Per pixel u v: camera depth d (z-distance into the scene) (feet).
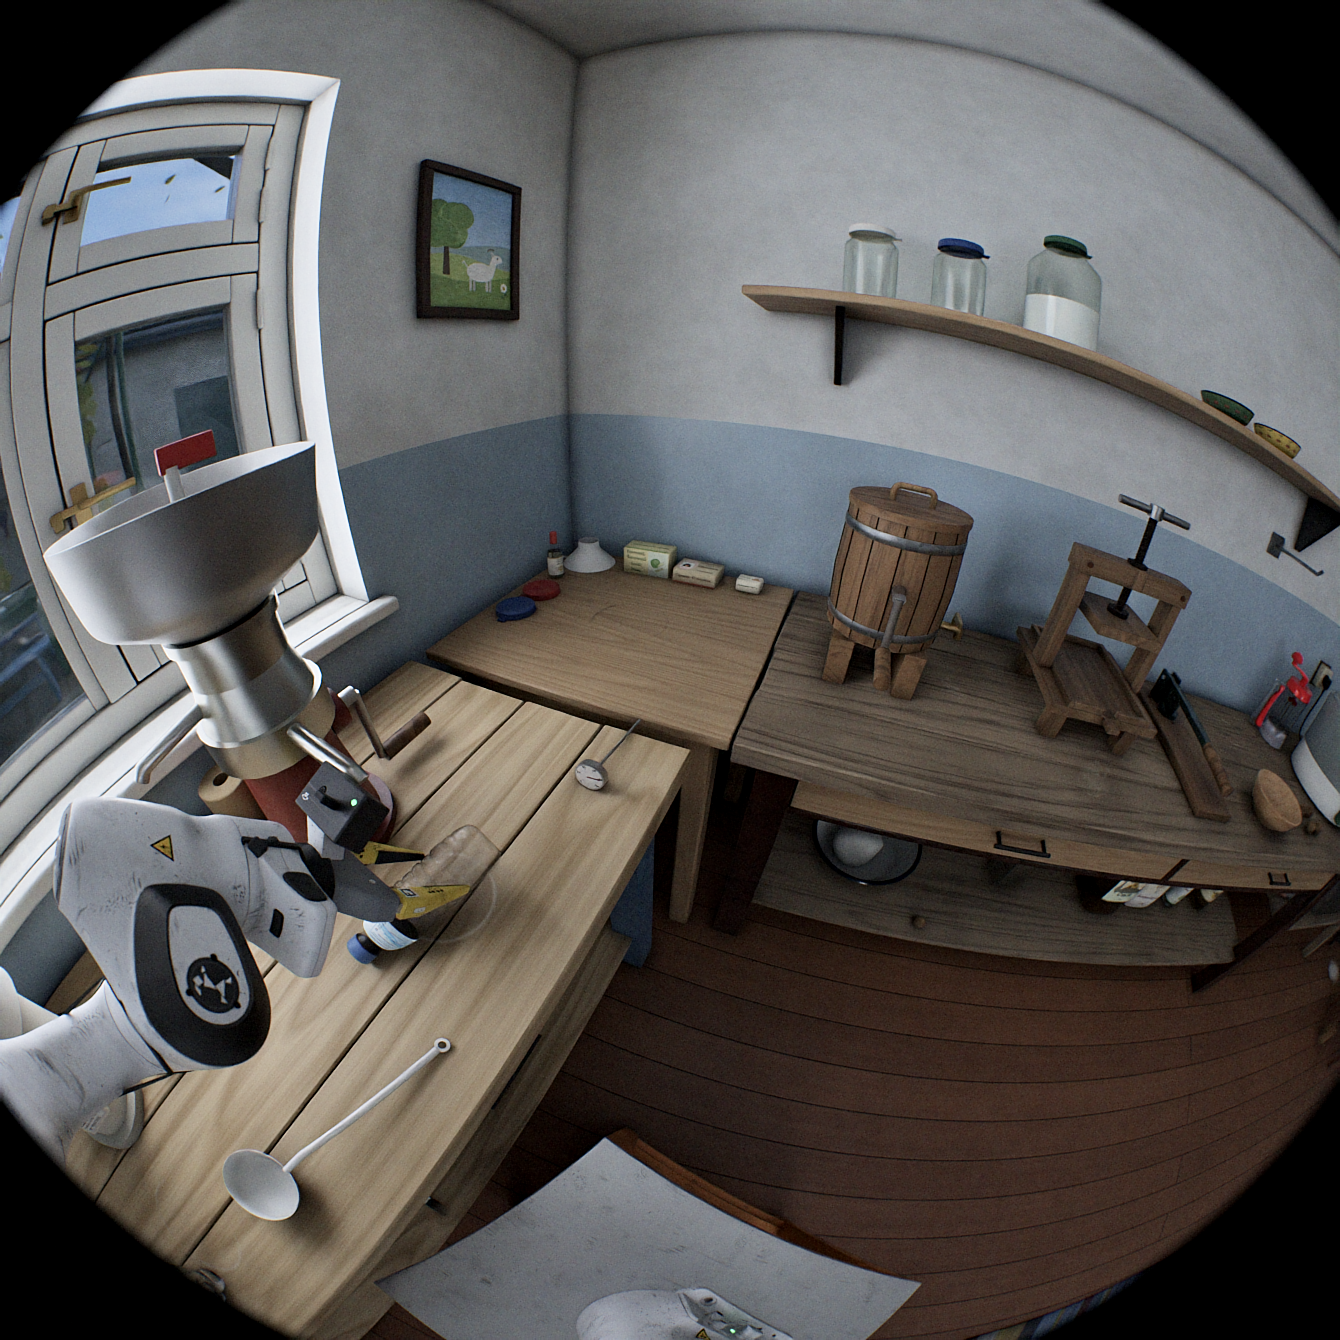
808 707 2.600
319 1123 0.712
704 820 3.021
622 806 2.005
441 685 2.661
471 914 1.517
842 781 2.223
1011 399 2.492
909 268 2.274
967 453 2.839
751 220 2.443
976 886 3.383
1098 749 2.232
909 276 2.309
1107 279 1.634
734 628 3.301
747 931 3.867
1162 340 1.649
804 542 3.714
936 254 2.134
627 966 3.561
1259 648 2.178
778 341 2.929
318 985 1.150
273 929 0.689
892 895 3.411
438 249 1.950
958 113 1.306
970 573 3.284
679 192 2.446
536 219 2.515
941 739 2.371
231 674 1.099
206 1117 0.520
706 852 4.622
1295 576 1.702
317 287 1.479
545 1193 0.859
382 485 2.375
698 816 2.938
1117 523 2.539
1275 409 1.257
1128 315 1.703
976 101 1.157
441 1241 0.988
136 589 0.666
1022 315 2.123
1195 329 1.423
